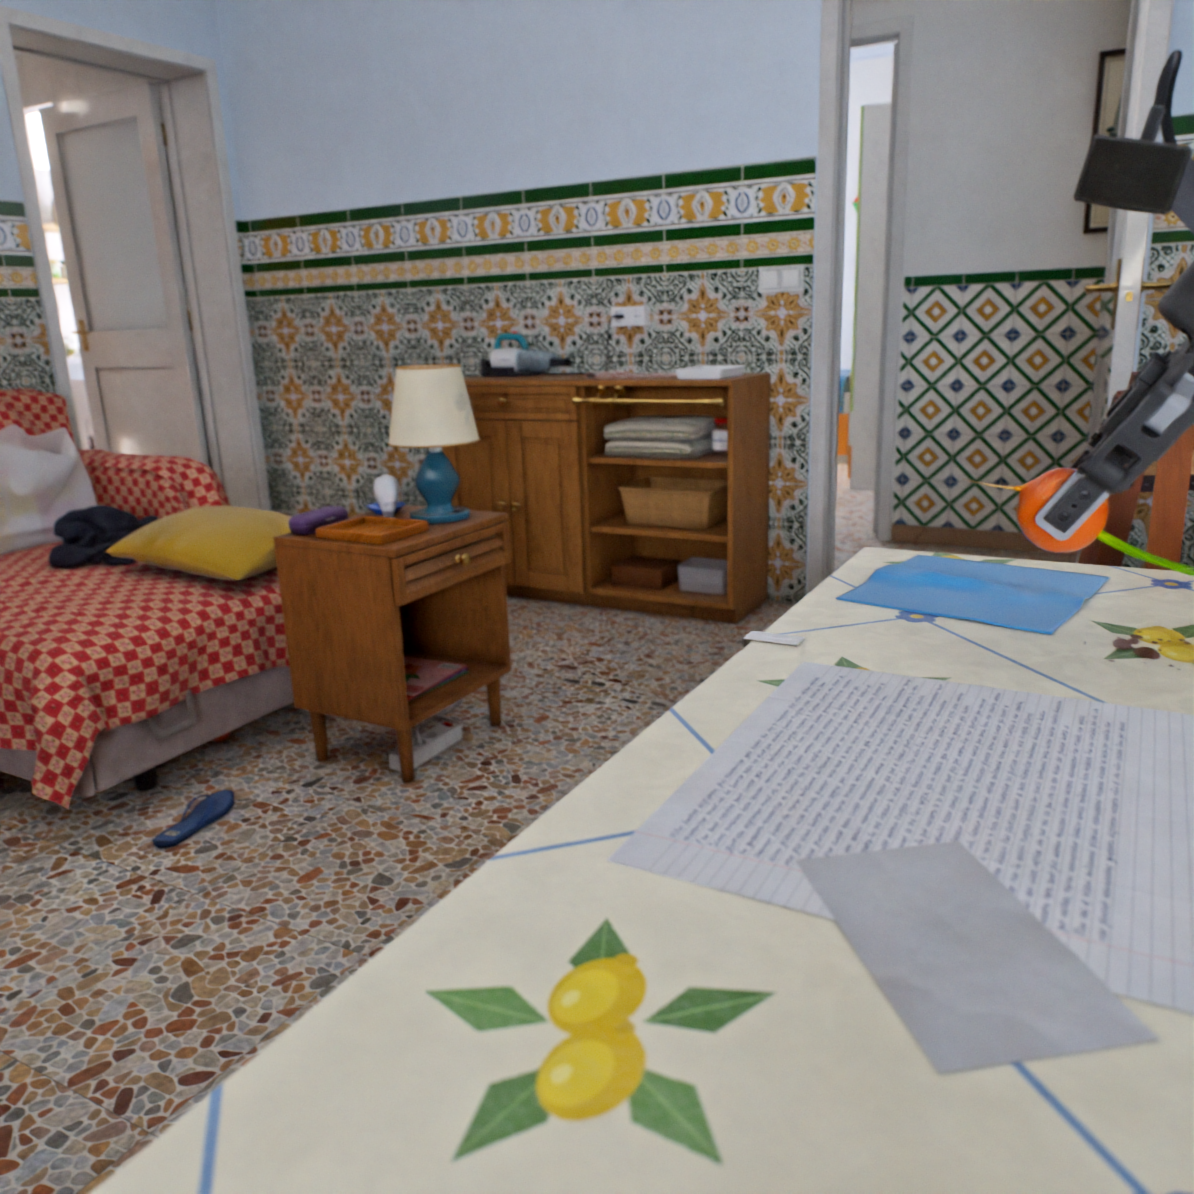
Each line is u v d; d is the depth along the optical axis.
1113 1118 0.301
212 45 4.075
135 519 2.705
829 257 3.131
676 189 3.318
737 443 3.112
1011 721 0.589
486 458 3.529
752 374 3.244
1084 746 0.552
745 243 3.251
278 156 4.114
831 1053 0.331
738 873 0.439
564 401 3.314
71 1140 1.264
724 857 0.452
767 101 3.113
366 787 2.206
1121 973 0.365
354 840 1.979
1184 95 2.599
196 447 4.586
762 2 3.046
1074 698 0.620
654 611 3.416
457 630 2.532
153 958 1.628
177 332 4.454
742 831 0.474
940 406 4.131
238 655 2.268
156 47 3.842
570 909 0.418
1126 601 0.817
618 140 3.382
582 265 3.556
